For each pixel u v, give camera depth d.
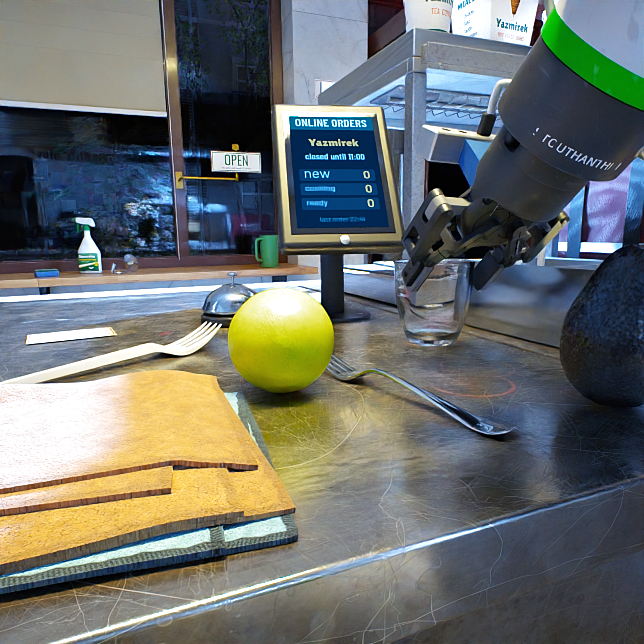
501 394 0.344
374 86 0.749
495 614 0.237
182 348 0.474
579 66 0.285
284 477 0.233
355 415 0.310
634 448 0.258
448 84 0.777
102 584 0.163
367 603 0.178
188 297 0.904
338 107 0.665
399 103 0.837
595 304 0.296
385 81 0.718
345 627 0.176
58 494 0.188
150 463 0.207
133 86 2.549
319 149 0.633
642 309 0.280
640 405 0.305
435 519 0.197
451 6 0.705
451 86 0.788
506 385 0.365
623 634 0.279
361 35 2.792
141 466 0.205
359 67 0.788
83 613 0.151
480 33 0.758
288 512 0.198
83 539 0.170
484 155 0.380
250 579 0.164
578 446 0.261
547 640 0.255
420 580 0.186
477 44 0.682
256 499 0.201
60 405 0.279
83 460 0.210
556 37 0.294
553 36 0.296
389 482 0.227
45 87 2.407
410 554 0.182
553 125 0.309
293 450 0.262
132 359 0.459
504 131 0.356
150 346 0.452
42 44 2.375
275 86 2.844
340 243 0.587
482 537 0.194
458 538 0.190
